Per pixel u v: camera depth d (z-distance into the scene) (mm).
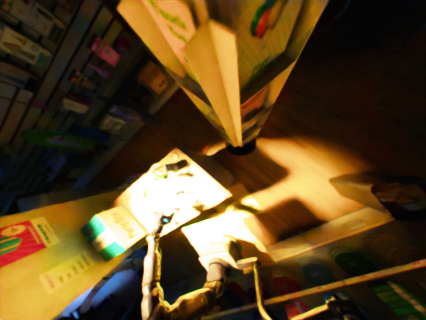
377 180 875
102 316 2392
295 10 160
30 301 596
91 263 829
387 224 941
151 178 848
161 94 1717
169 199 874
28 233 761
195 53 149
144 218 958
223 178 1008
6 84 1119
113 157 2263
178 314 361
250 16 133
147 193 925
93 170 2260
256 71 229
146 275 409
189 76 303
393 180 851
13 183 1711
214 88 225
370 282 764
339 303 273
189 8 121
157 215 631
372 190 879
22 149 1653
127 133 1957
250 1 120
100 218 833
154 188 908
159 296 358
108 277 1567
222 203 1671
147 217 948
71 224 928
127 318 1834
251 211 1560
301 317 311
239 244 770
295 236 1353
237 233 783
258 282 489
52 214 905
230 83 210
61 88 1351
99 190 2013
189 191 820
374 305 766
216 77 204
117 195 1387
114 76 1318
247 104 361
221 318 1100
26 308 577
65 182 2240
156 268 431
